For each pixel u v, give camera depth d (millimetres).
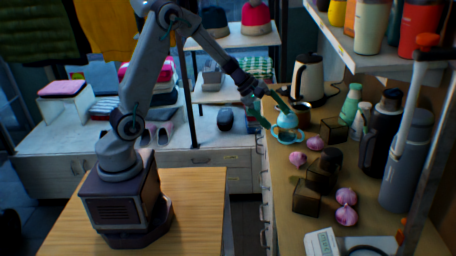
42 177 2313
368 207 1035
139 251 981
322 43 2305
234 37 1866
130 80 840
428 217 984
